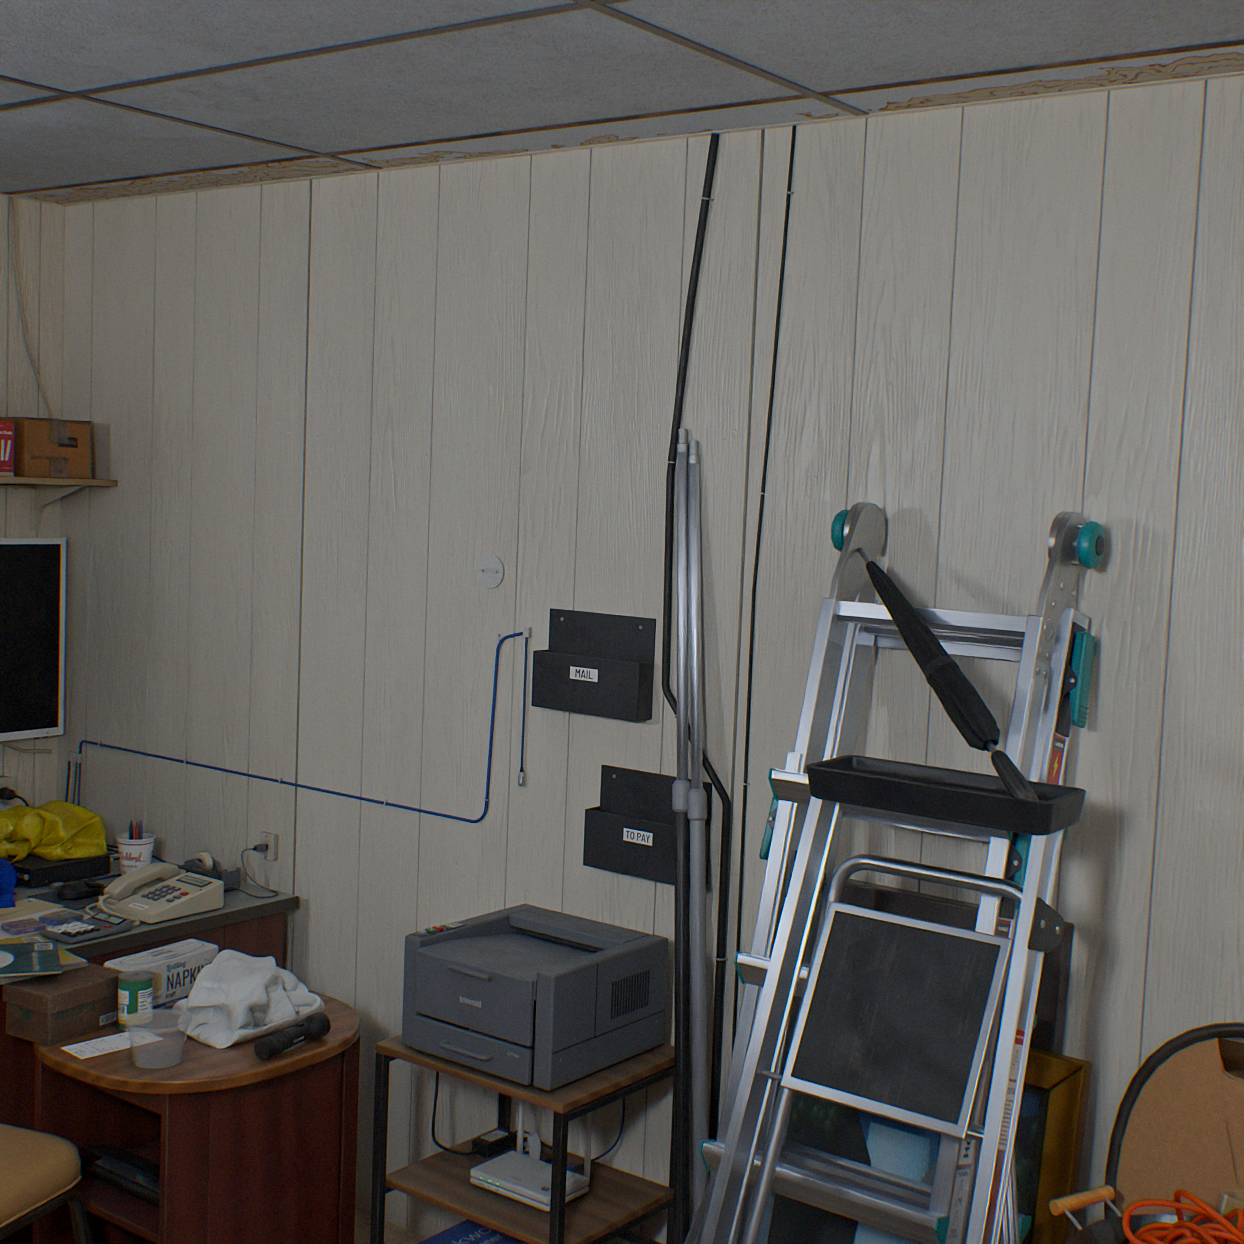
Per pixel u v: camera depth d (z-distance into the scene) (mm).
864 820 2894
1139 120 2677
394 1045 3173
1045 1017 2777
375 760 3783
